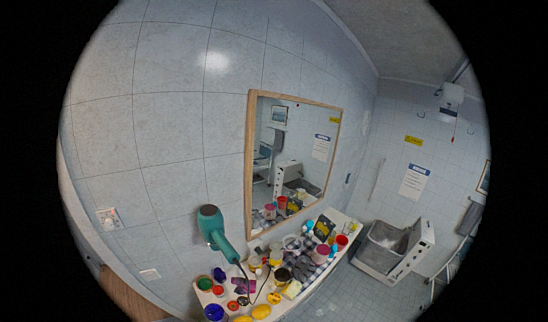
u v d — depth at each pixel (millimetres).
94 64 124
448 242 710
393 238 1322
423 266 919
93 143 181
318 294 1077
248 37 370
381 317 619
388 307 700
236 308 414
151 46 215
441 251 761
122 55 172
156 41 217
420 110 1044
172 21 217
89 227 169
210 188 462
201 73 331
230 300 470
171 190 371
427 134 1021
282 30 431
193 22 253
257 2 328
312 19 496
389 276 989
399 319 493
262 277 631
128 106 231
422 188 1103
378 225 1514
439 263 730
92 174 188
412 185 1209
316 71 620
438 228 874
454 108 696
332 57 670
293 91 568
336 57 696
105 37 114
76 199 141
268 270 680
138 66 214
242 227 622
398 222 1341
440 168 917
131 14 132
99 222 205
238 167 513
